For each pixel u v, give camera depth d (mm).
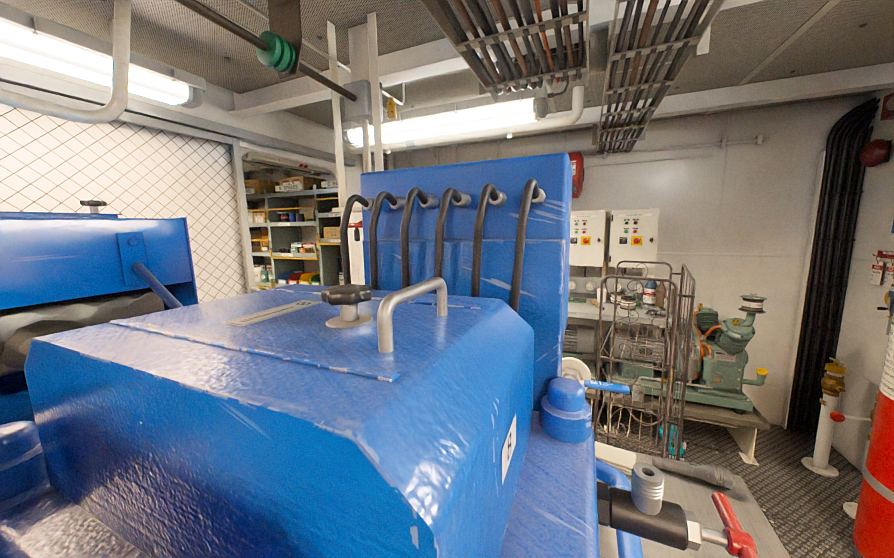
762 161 2152
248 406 166
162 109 1425
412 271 488
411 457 148
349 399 167
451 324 290
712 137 2237
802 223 2117
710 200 2291
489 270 439
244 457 174
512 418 269
